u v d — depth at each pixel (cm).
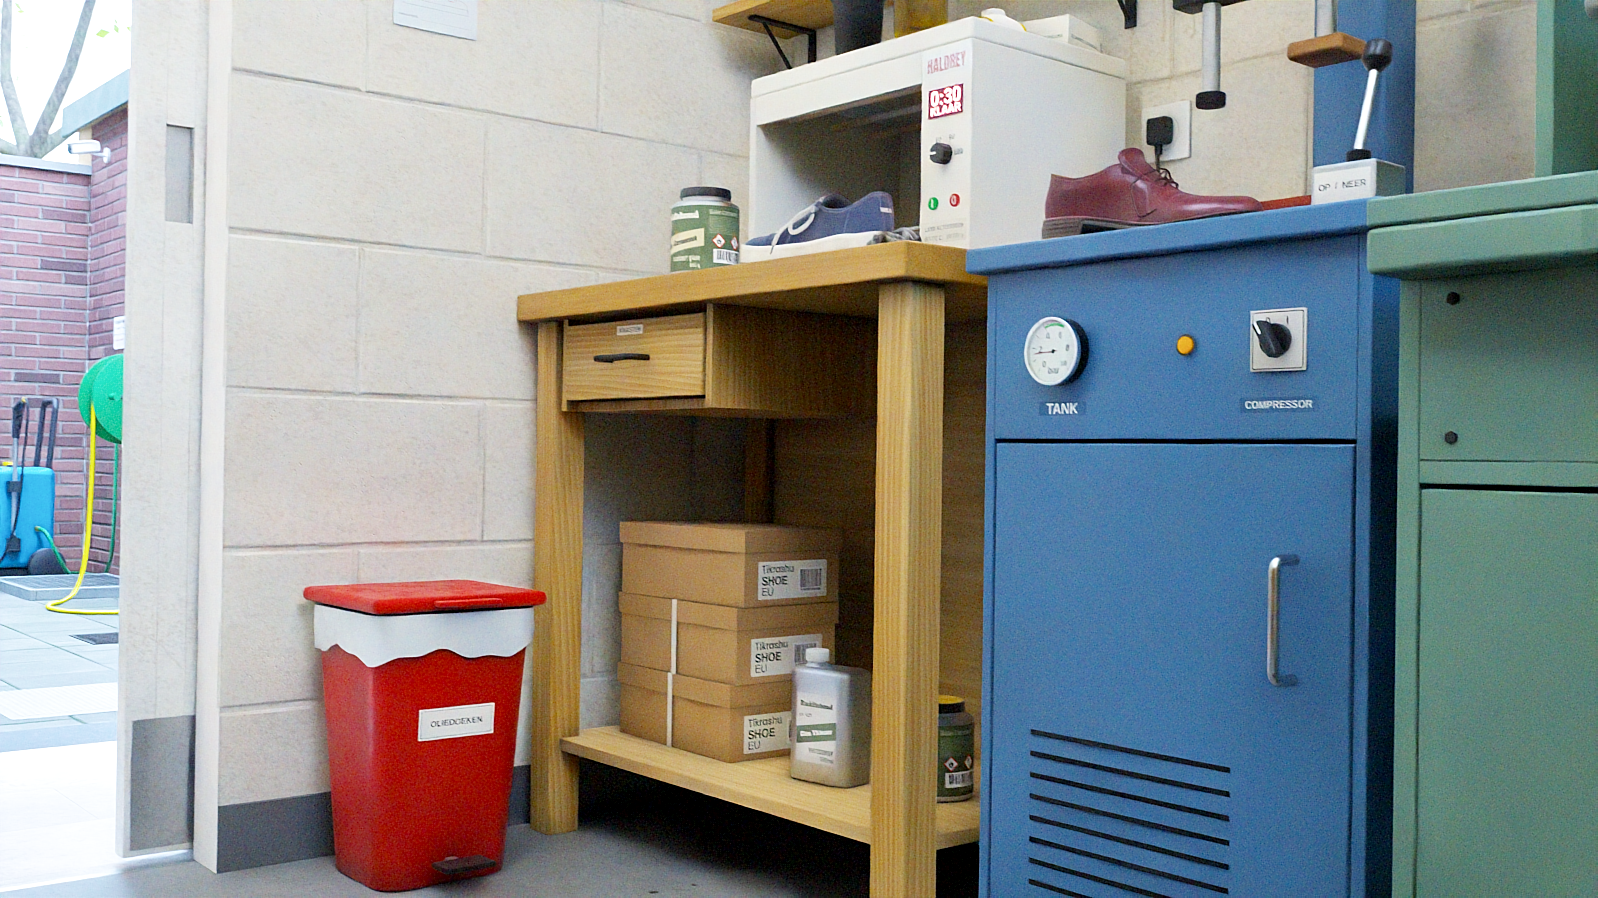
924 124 209.0
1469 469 129.2
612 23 269.3
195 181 234.2
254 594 228.7
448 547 249.5
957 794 208.9
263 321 229.4
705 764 232.0
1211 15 183.5
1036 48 210.6
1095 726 169.5
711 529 238.1
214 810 226.1
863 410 237.3
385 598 212.7
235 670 227.0
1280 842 151.4
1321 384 148.8
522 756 258.4
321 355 235.2
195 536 234.5
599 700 268.2
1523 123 182.9
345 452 237.9
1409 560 133.2
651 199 274.9
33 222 745.1
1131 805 165.5
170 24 231.7
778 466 279.5
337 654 222.9
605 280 268.6
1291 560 149.4
